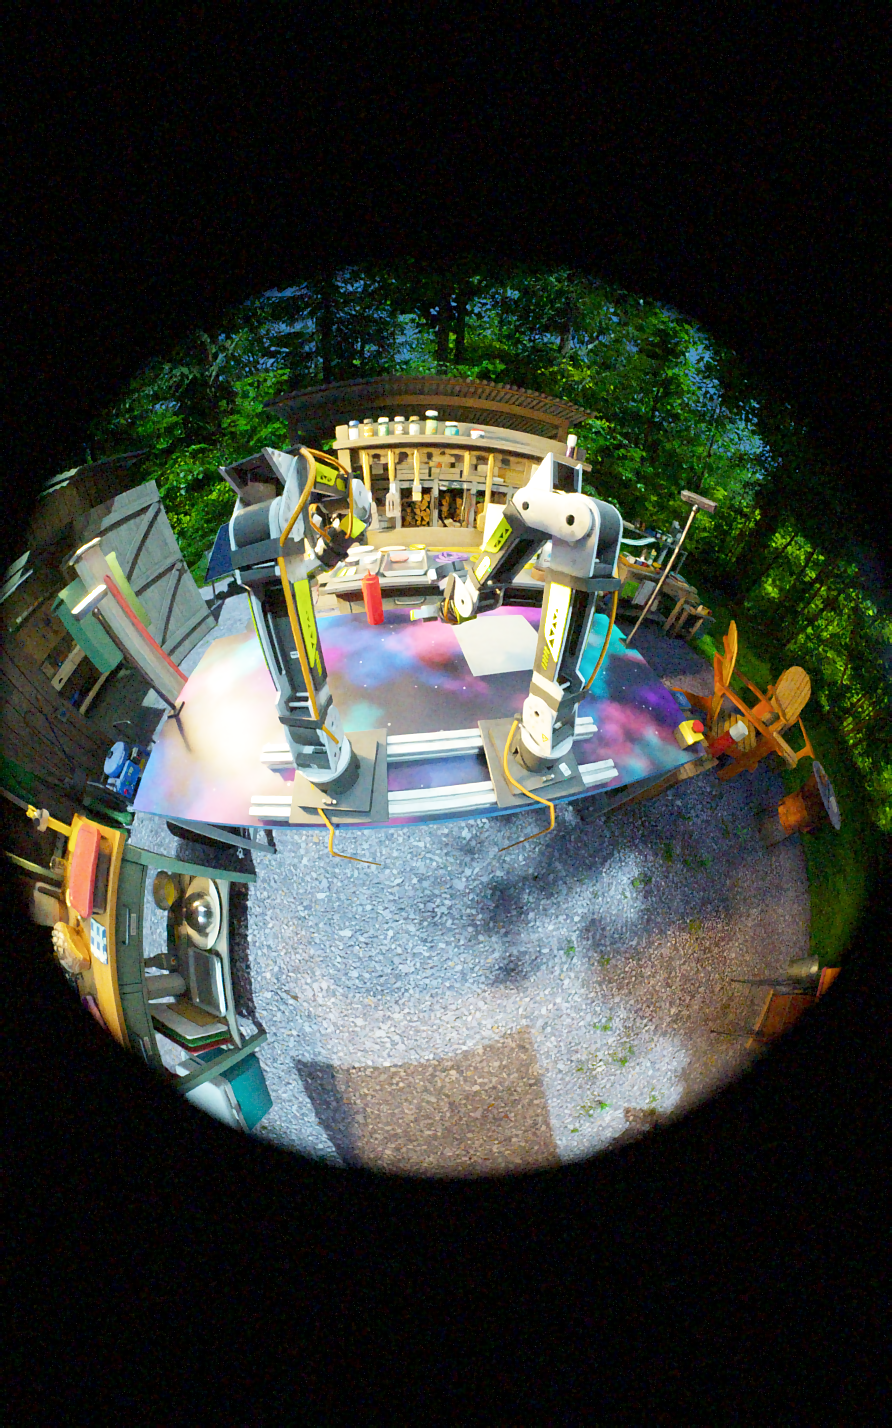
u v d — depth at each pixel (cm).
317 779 33.1
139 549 90.0
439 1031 54.5
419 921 89.0
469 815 43.9
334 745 33.3
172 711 51.2
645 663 77.0
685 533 43.4
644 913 83.9
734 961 45.7
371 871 100.7
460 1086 32.9
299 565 20.9
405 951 79.0
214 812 38.0
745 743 112.0
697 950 62.0
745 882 78.1
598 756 52.4
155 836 84.1
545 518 20.0
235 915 74.6
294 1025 45.4
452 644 73.4
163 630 149.1
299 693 31.2
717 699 125.6
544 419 142.8
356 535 35.9
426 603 102.3
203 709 54.0
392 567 97.3
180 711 52.7
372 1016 56.8
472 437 66.7
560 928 85.9
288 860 97.9
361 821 37.6
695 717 91.3
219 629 219.4
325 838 107.5
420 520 279.1
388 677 63.8
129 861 27.9
